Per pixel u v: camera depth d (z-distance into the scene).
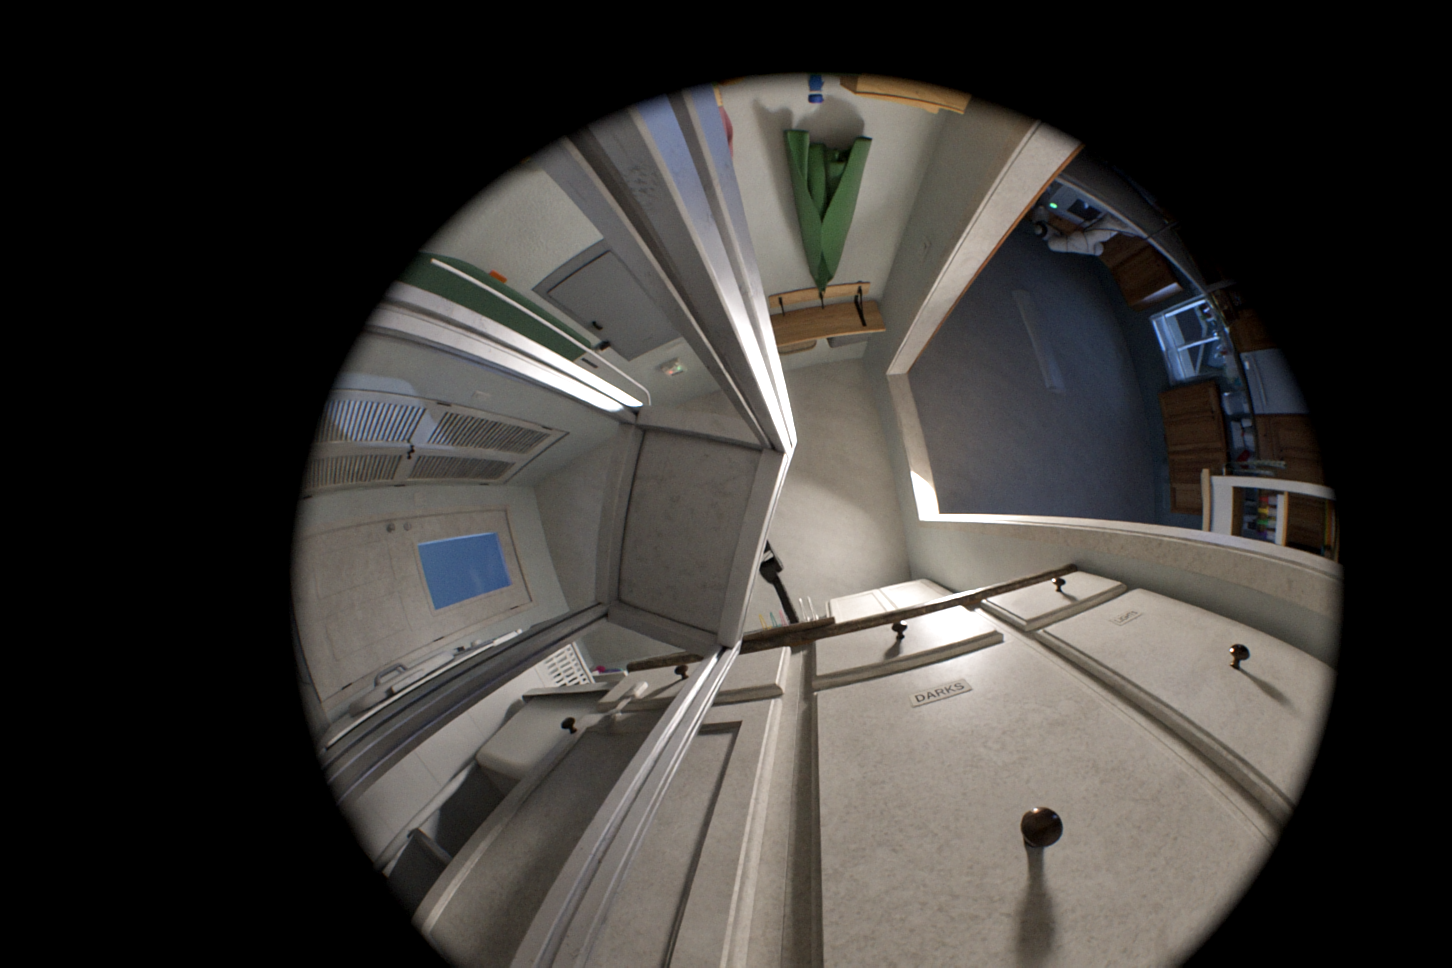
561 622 0.333
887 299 0.932
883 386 1.498
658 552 0.441
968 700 0.274
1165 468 1.465
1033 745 0.184
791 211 0.400
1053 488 1.906
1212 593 0.178
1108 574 0.439
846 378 1.698
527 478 1.619
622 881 0.102
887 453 1.871
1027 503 1.957
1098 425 1.676
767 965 0.075
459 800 0.241
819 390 1.729
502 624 1.405
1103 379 1.499
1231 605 0.138
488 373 0.492
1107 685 0.215
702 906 0.109
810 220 0.402
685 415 0.343
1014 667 0.298
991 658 0.333
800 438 1.839
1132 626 0.257
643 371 1.160
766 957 0.081
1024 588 0.515
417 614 0.665
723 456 0.398
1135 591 0.330
